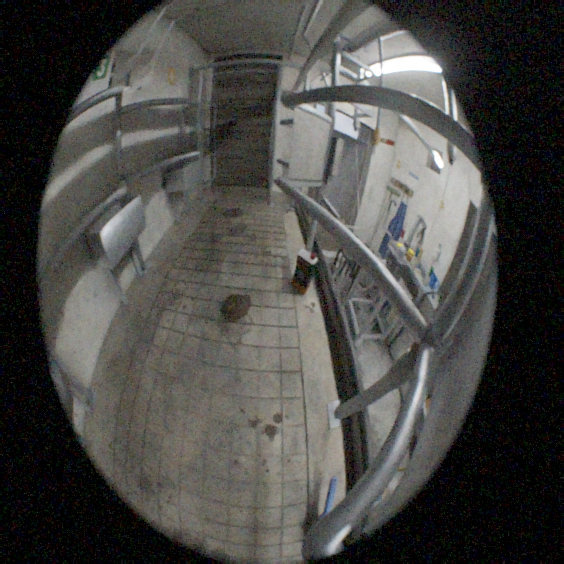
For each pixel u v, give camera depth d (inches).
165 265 36.43
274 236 51.41
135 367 17.37
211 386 19.70
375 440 29.19
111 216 19.72
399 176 61.52
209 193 77.84
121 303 25.06
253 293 33.70
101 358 14.18
